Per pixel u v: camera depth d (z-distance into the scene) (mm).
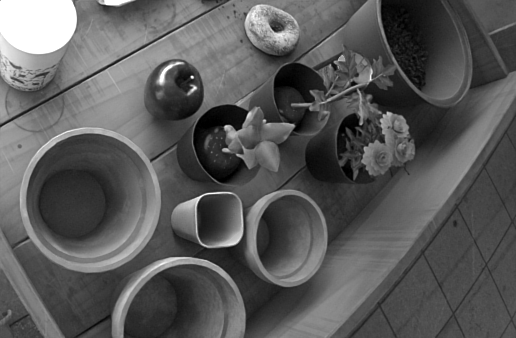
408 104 619
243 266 567
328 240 591
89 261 447
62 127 591
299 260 500
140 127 604
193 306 503
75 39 628
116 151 483
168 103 533
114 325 420
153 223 439
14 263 433
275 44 633
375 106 461
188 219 502
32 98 597
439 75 633
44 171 501
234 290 428
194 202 491
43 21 467
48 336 416
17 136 581
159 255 559
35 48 458
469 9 632
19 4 469
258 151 459
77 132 456
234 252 539
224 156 535
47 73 535
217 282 455
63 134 453
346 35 683
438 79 631
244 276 563
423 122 674
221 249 570
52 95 602
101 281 541
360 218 590
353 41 656
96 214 558
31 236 422
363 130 509
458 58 603
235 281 560
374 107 462
